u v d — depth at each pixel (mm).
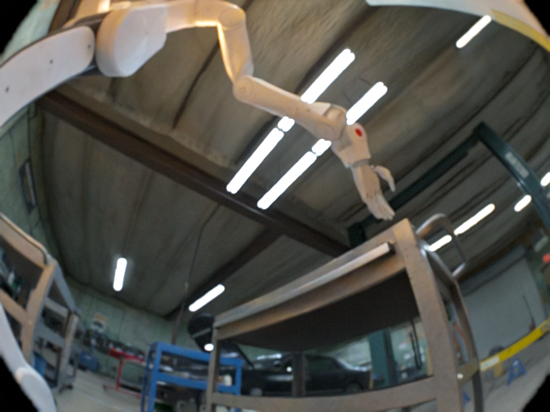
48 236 4322
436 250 6077
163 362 7172
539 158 3382
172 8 498
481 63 2219
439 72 2578
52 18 1143
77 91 2589
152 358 7001
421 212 4754
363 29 2426
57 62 191
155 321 8025
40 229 3737
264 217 3715
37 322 474
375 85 2316
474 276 6818
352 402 352
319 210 4702
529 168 1944
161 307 7591
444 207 4611
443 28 2133
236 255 4879
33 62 137
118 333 6708
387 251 457
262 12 2290
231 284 5906
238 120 3390
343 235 5154
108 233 4145
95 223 4076
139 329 7390
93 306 6630
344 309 599
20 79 124
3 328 91
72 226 4190
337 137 637
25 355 322
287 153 3829
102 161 3077
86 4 300
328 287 567
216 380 763
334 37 2519
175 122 3180
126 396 2711
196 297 6202
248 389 2863
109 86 2638
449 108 2818
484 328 5715
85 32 221
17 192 2345
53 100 2174
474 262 6825
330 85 3006
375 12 2220
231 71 694
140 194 3659
